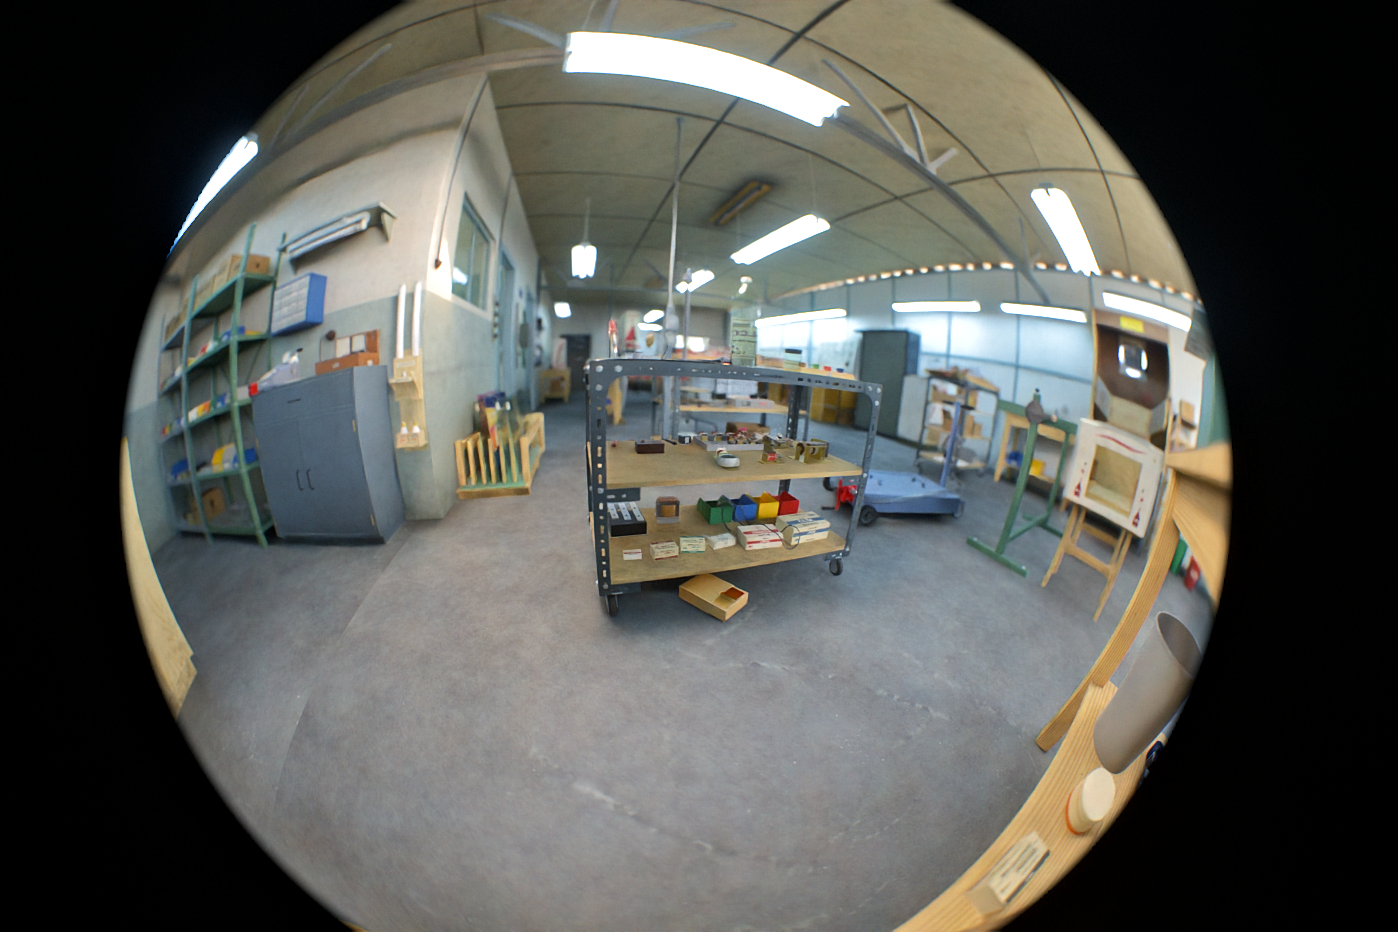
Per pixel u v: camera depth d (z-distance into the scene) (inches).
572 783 20.32
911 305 157.33
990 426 132.71
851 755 22.39
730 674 33.94
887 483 79.60
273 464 36.32
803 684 31.94
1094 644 21.49
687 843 15.74
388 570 44.25
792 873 12.13
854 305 222.21
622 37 18.12
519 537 60.74
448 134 35.38
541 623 39.84
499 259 99.27
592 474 35.81
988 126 23.80
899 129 46.34
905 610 42.50
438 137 34.78
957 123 30.67
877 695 28.89
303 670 19.90
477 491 76.09
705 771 22.53
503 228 98.02
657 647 37.79
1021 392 110.35
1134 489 31.40
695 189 115.47
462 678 28.92
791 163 84.56
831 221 127.51
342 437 41.87
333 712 17.59
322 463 41.41
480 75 28.53
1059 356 83.22
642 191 118.36
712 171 98.67
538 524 66.48
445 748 20.21
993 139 27.48
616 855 14.31
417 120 29.60
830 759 22.44
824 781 20.28
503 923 5.74
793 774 21.53
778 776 21.53
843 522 73.11
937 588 46.79
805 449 48.23
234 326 20.88
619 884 11.75
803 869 12.30
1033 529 66.29
